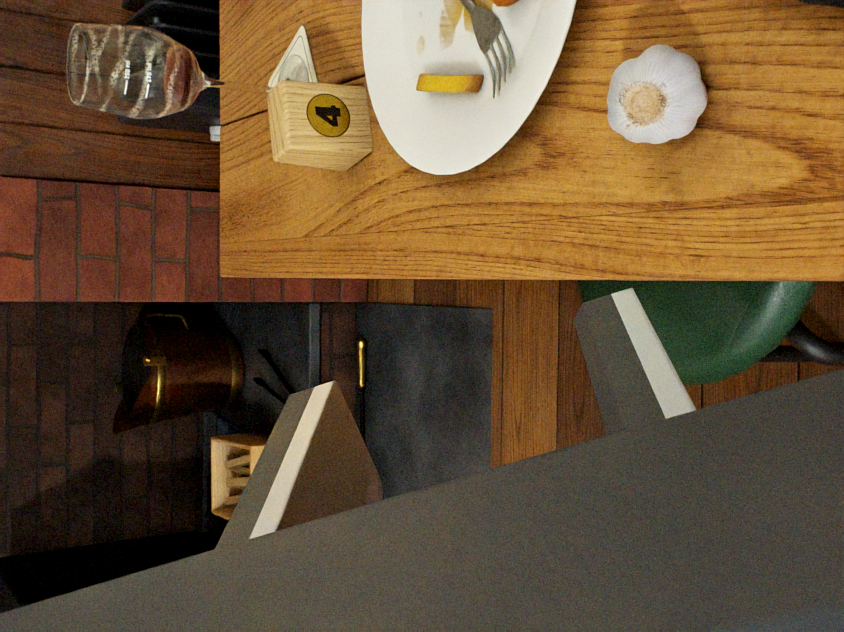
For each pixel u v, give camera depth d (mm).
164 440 2861
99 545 2533
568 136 609
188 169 2100
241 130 1063
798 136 470
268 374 2500
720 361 872
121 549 2482
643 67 497
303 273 936
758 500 62
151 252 2048
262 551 76
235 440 2386
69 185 1956
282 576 72
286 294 2219
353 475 136
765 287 825
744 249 497
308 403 135
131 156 2034
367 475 143
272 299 2201
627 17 565
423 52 740
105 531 2781
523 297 1828
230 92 1089
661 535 62
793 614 53
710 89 515
